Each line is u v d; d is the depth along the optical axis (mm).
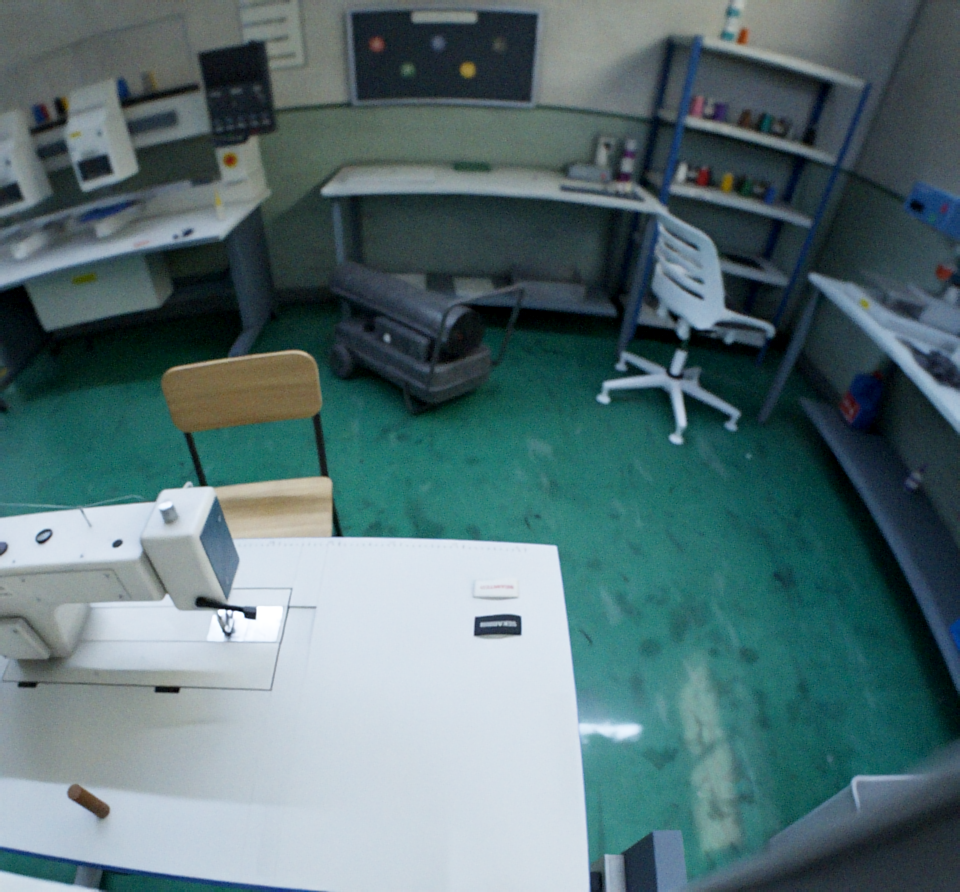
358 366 2515
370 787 670
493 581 811
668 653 1645
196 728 715
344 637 776
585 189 1834
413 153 2138
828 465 2159
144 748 703
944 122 1155
